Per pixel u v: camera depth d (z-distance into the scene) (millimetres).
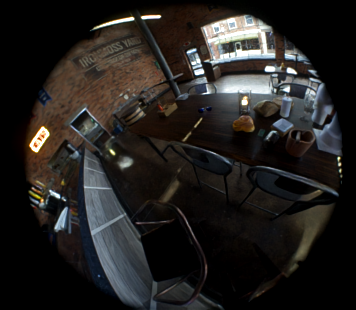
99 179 1940
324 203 224
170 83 2905
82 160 1368
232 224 984
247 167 1323
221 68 4527
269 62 2831
